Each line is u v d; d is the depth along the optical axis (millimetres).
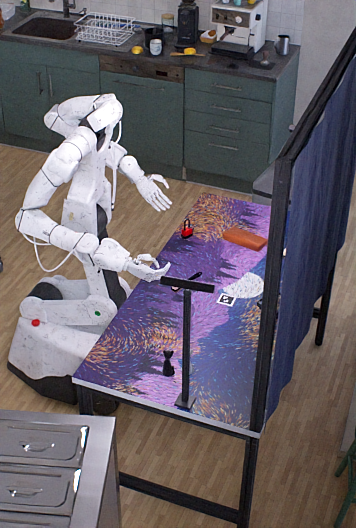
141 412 3687
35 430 2483
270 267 2200
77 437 2461
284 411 3699
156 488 3080
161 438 3560
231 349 2946
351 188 3307
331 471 3410
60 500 2269
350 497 3070
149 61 4860
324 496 3301
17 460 2374
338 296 4402
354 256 4713
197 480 3369
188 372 2635
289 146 2057
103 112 2968
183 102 4965
